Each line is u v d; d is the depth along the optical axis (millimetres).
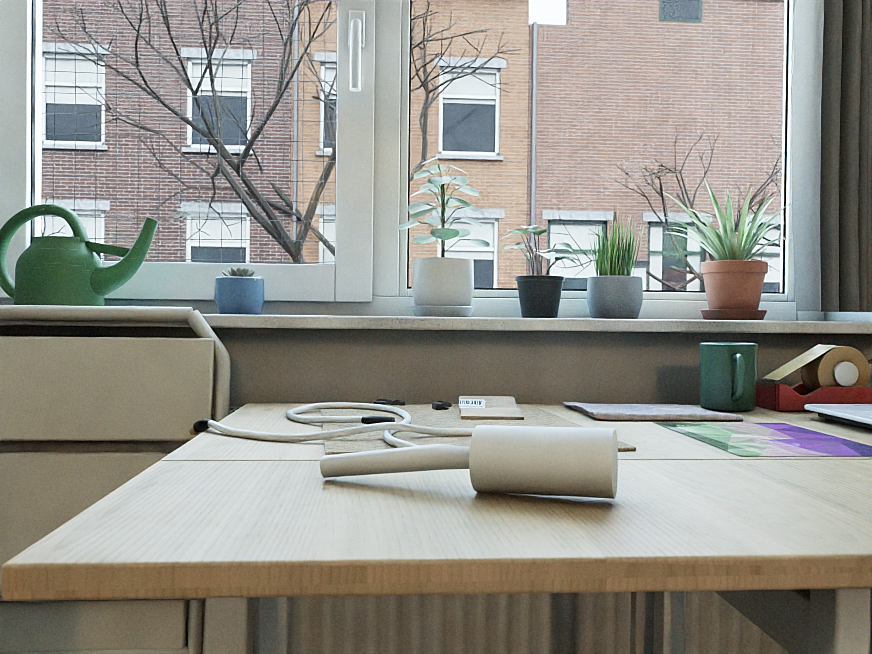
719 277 1400
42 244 1257
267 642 1096
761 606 565
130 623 1101
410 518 504
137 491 571
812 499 570
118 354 1135
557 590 426
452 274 1329
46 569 406
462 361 1335
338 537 459
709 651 1244
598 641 1237
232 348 1307
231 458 704
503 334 1340
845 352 1132
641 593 806
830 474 663
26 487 1104
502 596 1215
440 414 1013
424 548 440
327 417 912
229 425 915
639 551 439
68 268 1246
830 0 1278
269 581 414
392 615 1203
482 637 1214
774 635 546
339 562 417
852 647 469
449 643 1219
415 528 481
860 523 504
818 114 1276
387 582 419
